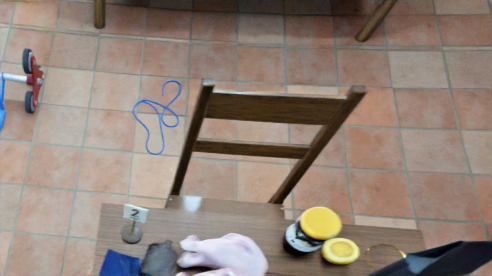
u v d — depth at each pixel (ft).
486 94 7.006
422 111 6.904
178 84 7.207
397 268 2.605
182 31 7.695
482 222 6.120
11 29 7.710
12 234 6.069
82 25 7.762
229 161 6.581
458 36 7.503
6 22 7.779
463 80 7.131
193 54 7.475
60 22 7.789
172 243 3.277
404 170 6.477
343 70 7.277
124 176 6.466
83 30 7.714
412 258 2.516
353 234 3.303
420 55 7.364
